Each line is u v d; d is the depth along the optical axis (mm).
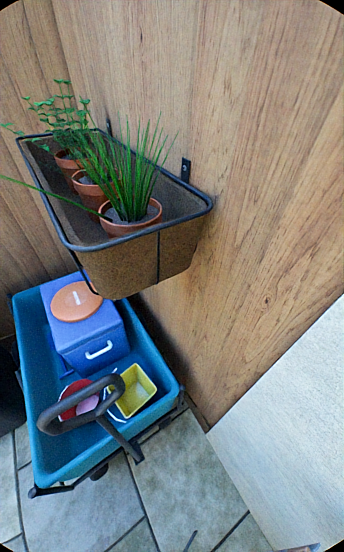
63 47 705
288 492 551
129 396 998
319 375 317
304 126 221
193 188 394
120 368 1092
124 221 395
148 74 398
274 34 209
